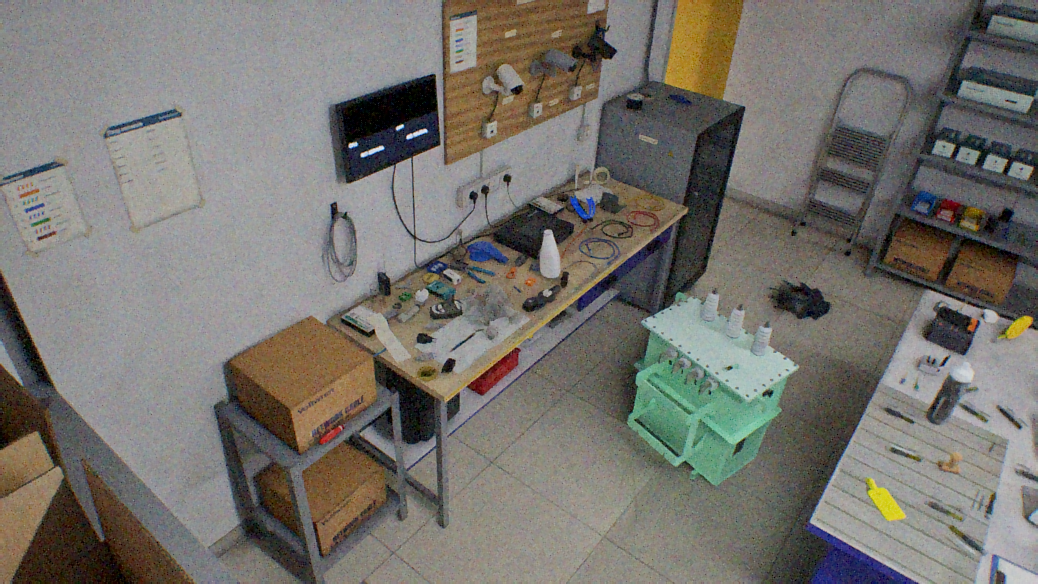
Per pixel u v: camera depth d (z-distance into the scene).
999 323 2.866
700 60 5.005
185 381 2.172
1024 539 1.975
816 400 3.517
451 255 2.995
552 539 2.768
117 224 1.794
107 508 0.728
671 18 3.866
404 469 2.835
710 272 4.455
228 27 1.826
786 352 3.825
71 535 0.761
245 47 1.889
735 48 4.806
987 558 1.917
